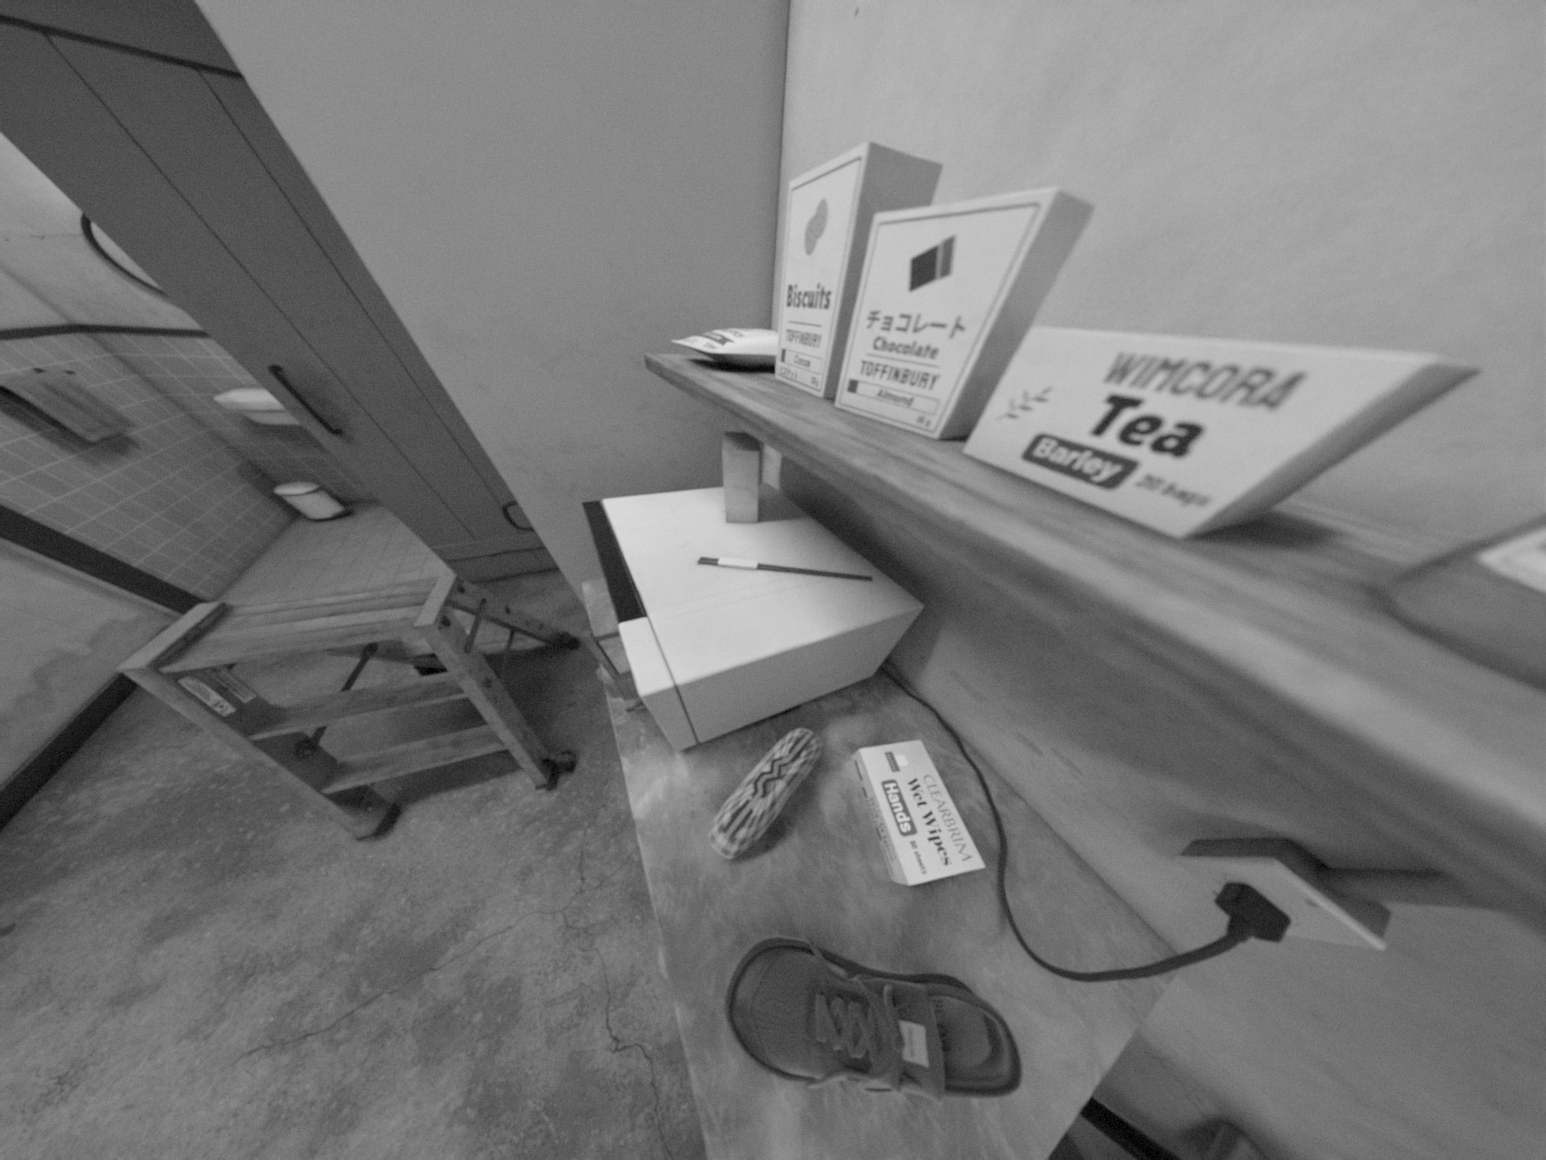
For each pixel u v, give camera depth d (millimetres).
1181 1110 434
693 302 543
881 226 205
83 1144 599
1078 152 238
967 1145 272
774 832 426
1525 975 199
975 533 136
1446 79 145
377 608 775
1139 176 220
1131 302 241
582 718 1274
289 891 861
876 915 374
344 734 1162
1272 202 186
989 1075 278
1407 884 211
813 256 277
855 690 601
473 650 854
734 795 392
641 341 553
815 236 269
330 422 1135
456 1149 623
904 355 227
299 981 754
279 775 771
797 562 490
